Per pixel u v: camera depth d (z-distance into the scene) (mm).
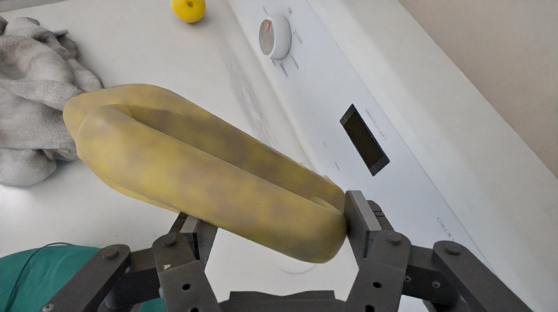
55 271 260
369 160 325
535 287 215
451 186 252
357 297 78
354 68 323
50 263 264
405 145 283
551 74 322
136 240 373
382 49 308
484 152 257
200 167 118
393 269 87
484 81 394
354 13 331
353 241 136
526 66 342
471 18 383
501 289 86
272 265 370
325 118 382
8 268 254
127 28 542
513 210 234
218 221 122
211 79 500
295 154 445
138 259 107
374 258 99
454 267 95
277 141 453
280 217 123
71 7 558
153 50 522
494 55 371
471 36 391
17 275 251
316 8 359
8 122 365
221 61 520
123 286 102
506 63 361
